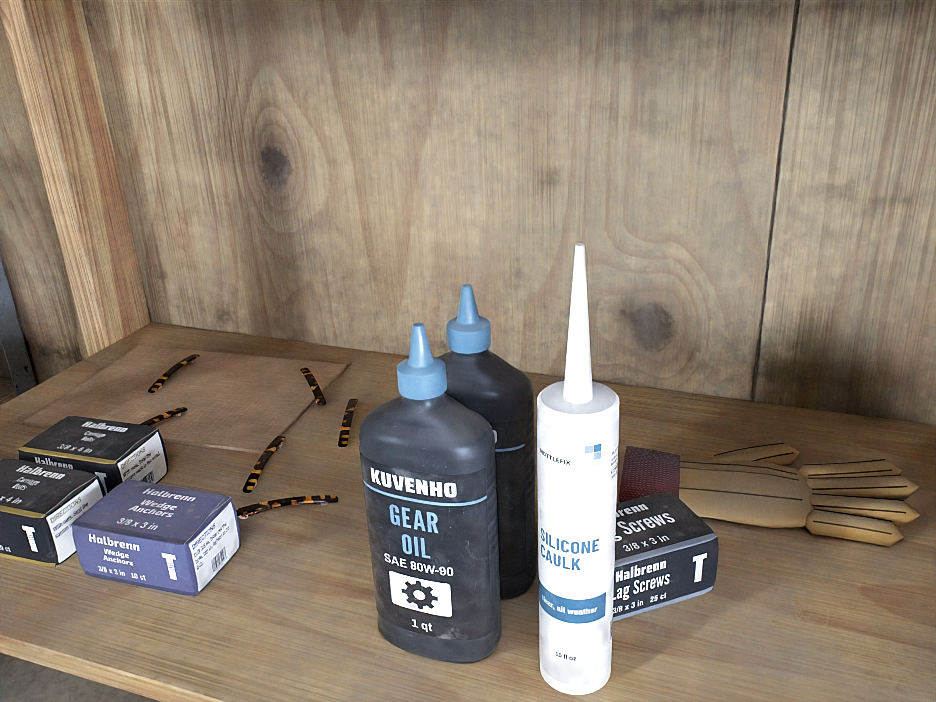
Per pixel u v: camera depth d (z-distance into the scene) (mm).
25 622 686
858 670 607
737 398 968
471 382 614
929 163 807
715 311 937
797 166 849
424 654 628
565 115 910
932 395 891
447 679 613
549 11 874
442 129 967
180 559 688
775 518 736
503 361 631
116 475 800
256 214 1105
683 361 974
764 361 940
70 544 755
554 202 953
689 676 607
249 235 1122
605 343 1000
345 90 990
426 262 1043
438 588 596
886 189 829
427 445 552
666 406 955
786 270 893
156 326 1225
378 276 1076
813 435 888
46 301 1308
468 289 605
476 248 1011
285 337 1169
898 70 786
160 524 707
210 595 705
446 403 565
